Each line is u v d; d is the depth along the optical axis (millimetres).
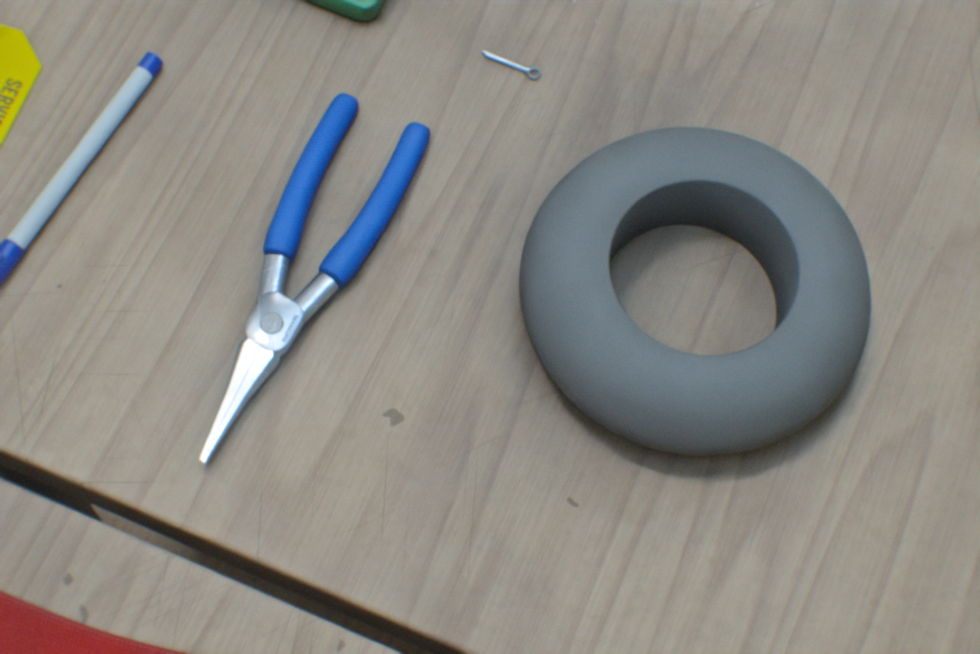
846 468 704
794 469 702
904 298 734
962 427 713
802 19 784
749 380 668
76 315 711
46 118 744
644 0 784
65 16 764
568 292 679
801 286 684
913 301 734
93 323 710
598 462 699
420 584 676
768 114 765
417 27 772
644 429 672
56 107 746
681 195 712
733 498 696
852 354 687
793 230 693
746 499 696
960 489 703
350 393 704
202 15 768
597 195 694
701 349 720
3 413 693
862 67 776
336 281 712
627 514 691
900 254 742
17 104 745
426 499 689
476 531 685
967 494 703
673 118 761
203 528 680
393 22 772
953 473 706
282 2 773
